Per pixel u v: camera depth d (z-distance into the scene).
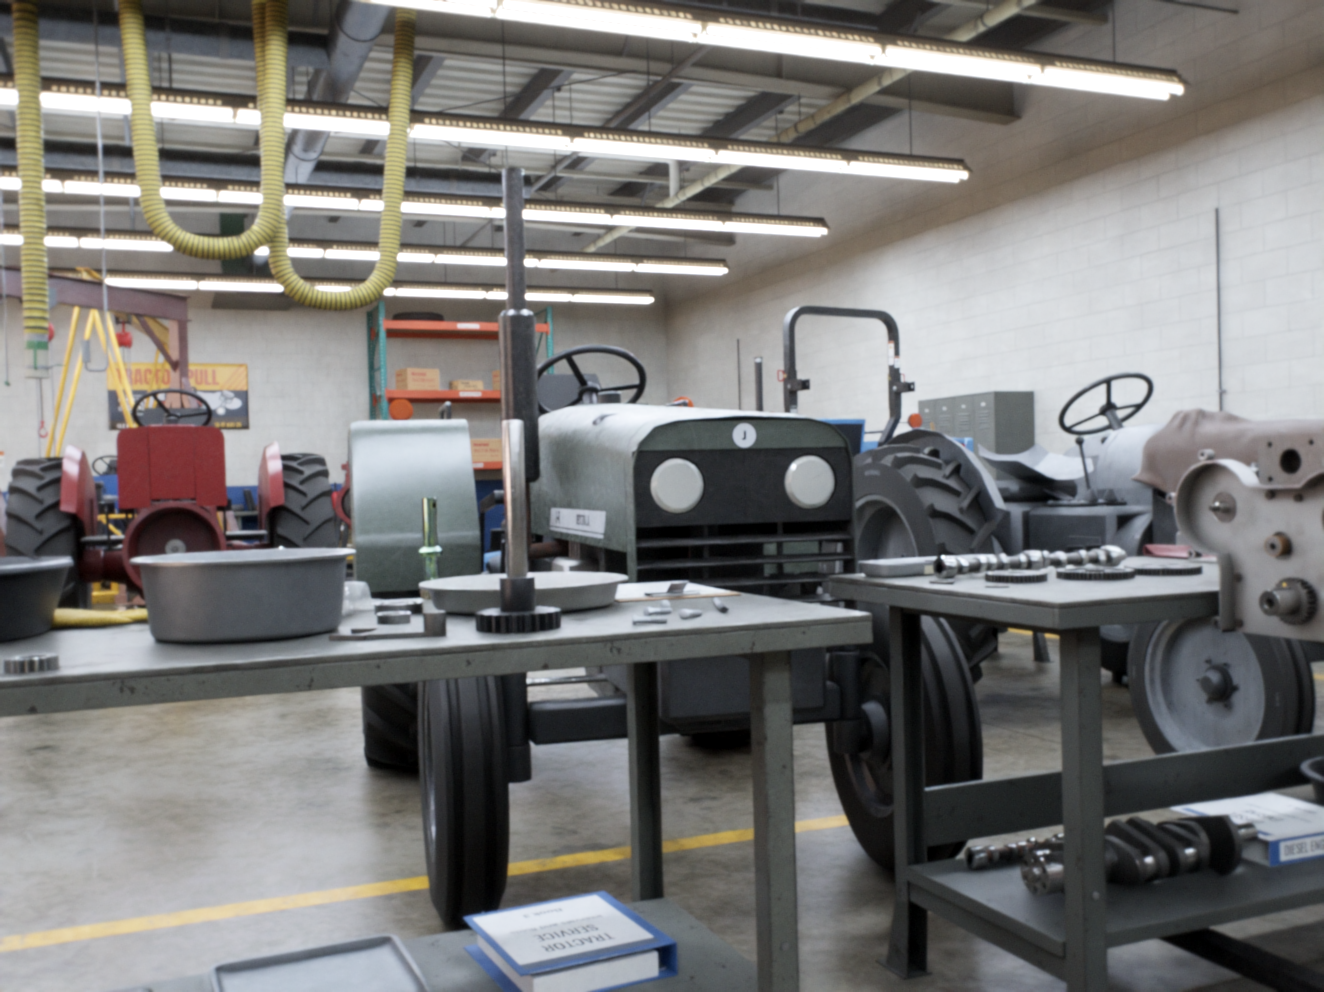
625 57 10.051
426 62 11.561
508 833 2.742
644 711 2.434
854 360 14.418
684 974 2.020
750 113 13.453
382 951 2.147
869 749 3.243
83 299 9.003
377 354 17.911
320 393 17.608
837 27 7.578
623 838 3.653
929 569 2.550
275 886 3.292
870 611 3.265
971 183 12.282
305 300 7.141
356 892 3.222
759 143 10.104
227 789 4.400
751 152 9.938
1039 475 5.519
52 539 6.719
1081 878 2.074
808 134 14.671
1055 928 2.180
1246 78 9.197
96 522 7.643
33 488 6.847
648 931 2.067
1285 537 1.943
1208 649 3.989
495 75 12.326
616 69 11.394
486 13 6.825
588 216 12.059
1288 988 2.210
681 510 2.634
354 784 4.424
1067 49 10.955
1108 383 5.115
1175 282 9.892
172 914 3.091
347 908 3.102
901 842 2.577
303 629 1.734
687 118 14.080
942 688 2.995
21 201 6.721
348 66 8.457
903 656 2.603
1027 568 2.535
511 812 3.981
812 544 4.398
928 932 2.830
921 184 13.069
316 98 9.264
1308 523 1.901
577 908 2.190
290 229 17.440
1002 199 11.847
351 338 17.769
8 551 6.663
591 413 3.329
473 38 9.679
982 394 11.528
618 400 3.935
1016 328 11.717
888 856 3.195
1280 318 8.988
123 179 10.477
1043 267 11.338
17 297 8.516
